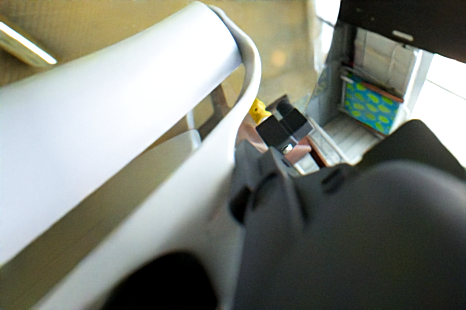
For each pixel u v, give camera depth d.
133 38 0.076
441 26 1.004
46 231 0.144
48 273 0.129
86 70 0.062
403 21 1.115
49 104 0.056
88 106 0.058
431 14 1.016
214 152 0.062
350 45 1.754
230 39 0.100
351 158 1.600
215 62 0.092
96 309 0.118
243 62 0.119
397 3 1.103
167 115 0.072
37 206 0.053
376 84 1.665
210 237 0.053
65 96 0.057
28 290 0.126
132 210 0.144
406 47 1.246
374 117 1.623
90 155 0.057
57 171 0.054
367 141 1.767
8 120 0.053
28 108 0.055
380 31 1.217
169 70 0.074
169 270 0.055
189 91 0.080
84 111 0.057
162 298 0.051
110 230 0.138
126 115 0.062
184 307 0.053
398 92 1.377
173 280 0.054
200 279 0.059
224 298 0.056
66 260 0.132
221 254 0.055
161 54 0.074
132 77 0.065
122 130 0.061
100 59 0.066
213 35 0.093
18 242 0.055
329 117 1.927
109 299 0.050
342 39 1.641
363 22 1.264
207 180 0.057
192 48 0.084
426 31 1.058
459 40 0.969
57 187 0.055
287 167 0.069
